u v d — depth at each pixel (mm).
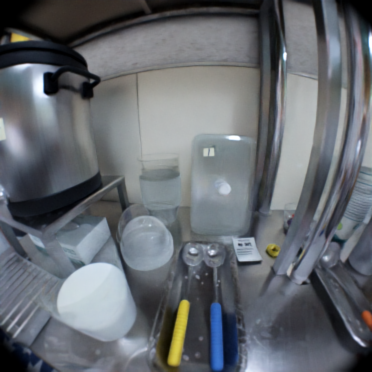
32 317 128
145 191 372
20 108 129
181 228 410
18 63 100
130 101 419
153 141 463
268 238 354
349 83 107
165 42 337
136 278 253
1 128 120
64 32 262
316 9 83
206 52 340
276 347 126
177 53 350
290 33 269
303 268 213
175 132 444
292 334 137
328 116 130
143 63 370
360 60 81
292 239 209
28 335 94
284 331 145
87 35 301
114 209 504
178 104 409
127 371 105
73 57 176
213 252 312
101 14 243
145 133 456
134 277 255
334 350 92
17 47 89
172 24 309
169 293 212
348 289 157
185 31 317
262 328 158
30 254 257
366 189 215
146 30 322
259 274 255
